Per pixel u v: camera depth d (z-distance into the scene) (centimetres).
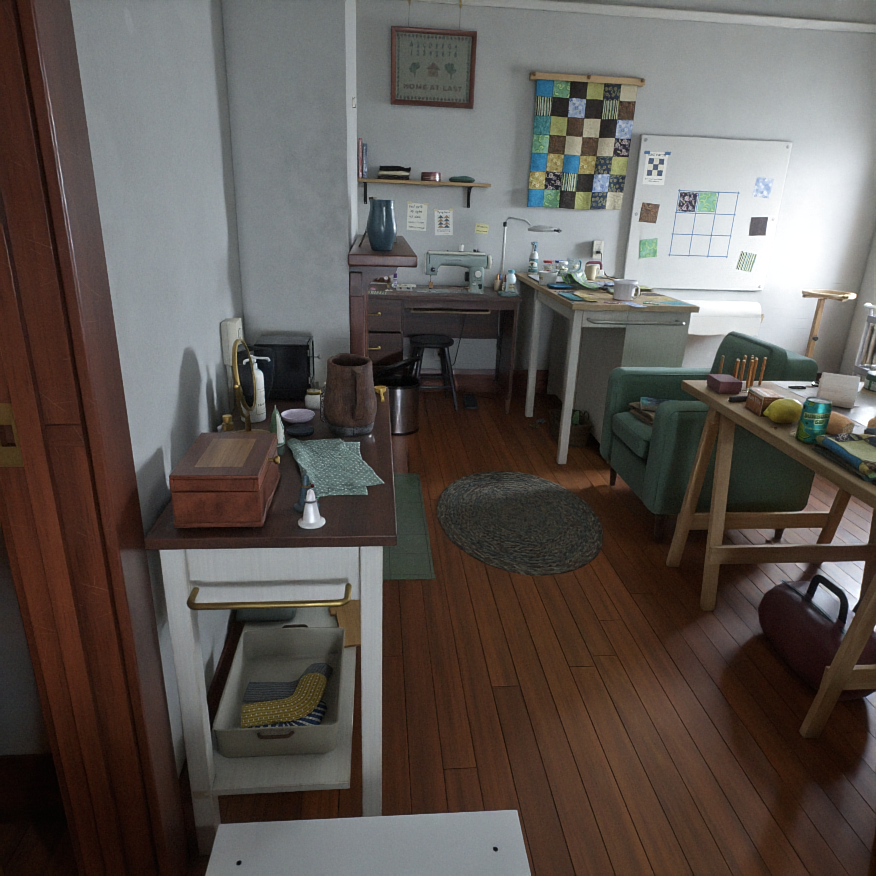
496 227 438.7
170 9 127.8
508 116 415.6
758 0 406.3
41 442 88.4
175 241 131.0
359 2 386.3
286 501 122.6
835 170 447.1
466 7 392.5
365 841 118.6
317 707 150.1
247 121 179.9
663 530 281.2
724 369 283.7
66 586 96.2
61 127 79.5
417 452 357.6
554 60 407.0
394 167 406.1
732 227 450.7
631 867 136.8
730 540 274.9
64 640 99.4
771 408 184.7
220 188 168.7
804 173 445.8
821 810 151.6
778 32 413.7
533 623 215.3
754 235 454.0
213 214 161.5
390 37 394.1
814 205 454.1
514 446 372.1
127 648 103.3
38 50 74.7
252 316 198.4
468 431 393.6
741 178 439.9
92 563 96.7
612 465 308.5
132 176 107.9
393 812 147.0
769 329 482.9
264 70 176.1
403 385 397.3
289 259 193.6
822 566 257.2
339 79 178.5
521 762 161.5
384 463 142.0
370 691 125.2
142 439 112.6
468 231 437.8
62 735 106.9
